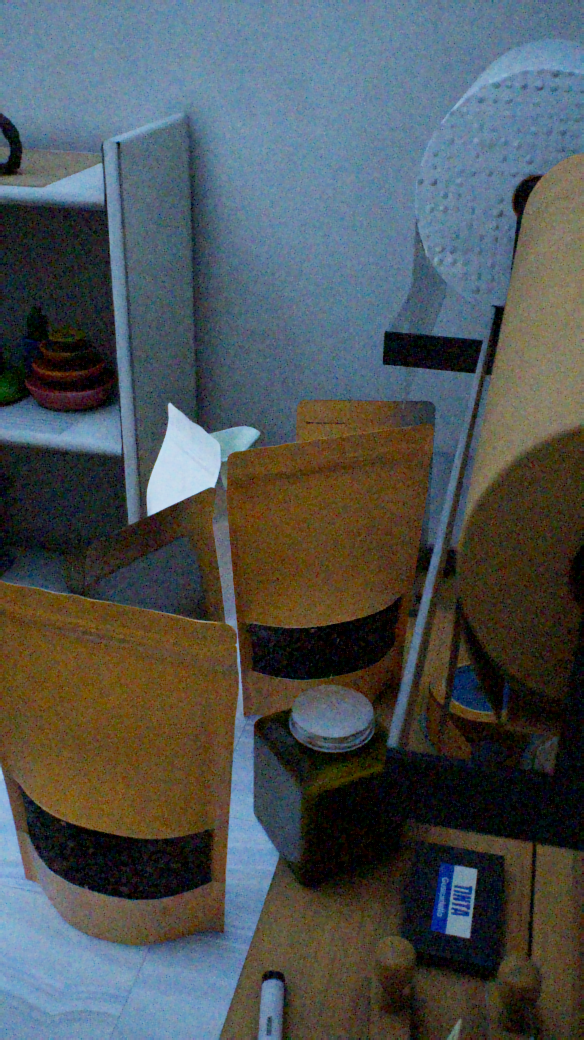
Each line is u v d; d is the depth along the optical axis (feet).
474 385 2.147
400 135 4.483
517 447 1.029
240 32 4.433
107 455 4.546
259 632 3.204
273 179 4.699
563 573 1.060
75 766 2.404
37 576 5.693
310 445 2.976
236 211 4.807
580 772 1.100
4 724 2.486
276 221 4.787
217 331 5.113
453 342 2.874
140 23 4.509
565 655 1.105
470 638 1.170
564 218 1.823
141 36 4.534
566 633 1.092
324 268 4.839
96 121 4.758
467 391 4.962
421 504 3.226
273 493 2.998
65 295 5.209
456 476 1.767
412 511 3.224
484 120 2.641
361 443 3.038
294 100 4.515
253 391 5.221
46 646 2.317
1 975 2.487
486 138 2.660
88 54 4.623
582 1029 2.392
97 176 4.259
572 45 3.352
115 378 5.207
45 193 4.042
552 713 1.201
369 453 3.061
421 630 1.360
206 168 4.745
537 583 1.072
